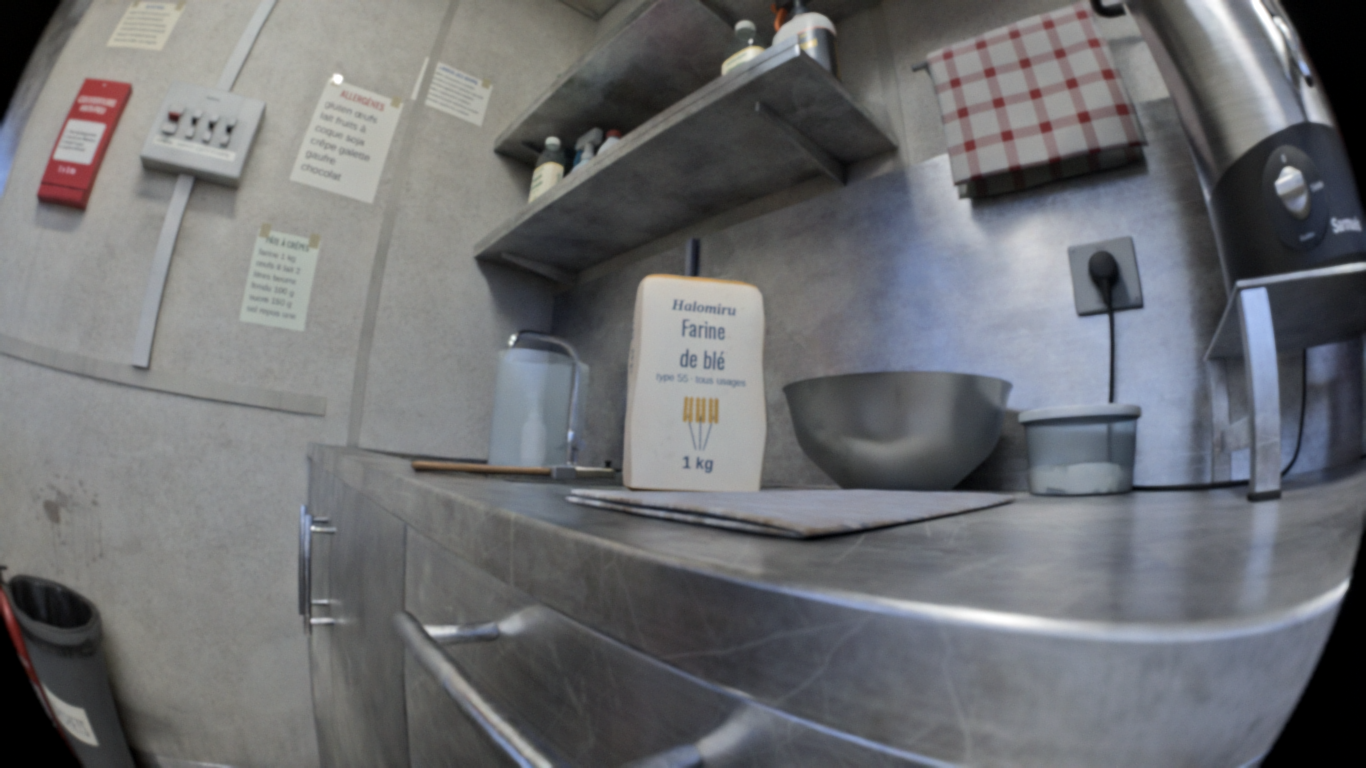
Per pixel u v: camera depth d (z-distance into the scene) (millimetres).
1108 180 493
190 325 845
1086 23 457
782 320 855
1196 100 233
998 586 90
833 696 89
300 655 913
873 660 85
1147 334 450
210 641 781
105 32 584
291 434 980
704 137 763
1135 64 458
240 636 832
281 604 909
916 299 683
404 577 346
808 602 98
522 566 185
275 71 963
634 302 1168
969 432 438
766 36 910
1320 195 121
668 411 375
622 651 155
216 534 840
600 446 1179
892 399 443
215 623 799
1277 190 154
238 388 906
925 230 684
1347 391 212
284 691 868
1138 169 462
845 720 86
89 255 670
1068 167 521
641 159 835
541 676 188
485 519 215
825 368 779
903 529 195
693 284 406
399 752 337
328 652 653
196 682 731
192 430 833
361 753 462
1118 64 478
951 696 73
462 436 1248
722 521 190
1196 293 406
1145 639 52
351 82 1098
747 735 115
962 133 591
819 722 90
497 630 220
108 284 709
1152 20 256
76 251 643
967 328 622
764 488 586
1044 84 509
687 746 126
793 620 100
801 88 631
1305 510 93
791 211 873
